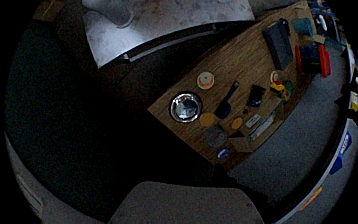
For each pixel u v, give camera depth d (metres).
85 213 0.242
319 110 0.376
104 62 0.448
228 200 0.059
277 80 0.499
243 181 0.561
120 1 0.219
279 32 0.386
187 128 0.545
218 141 0.589
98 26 0.349
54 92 0.470
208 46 1.154
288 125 0.560
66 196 0.218
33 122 0.213
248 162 0.631
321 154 0.244
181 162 1.066
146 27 0.422
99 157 0.625
